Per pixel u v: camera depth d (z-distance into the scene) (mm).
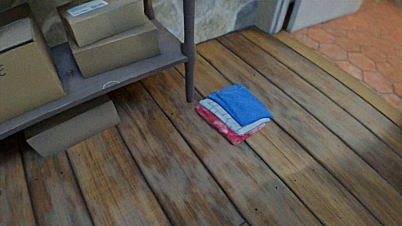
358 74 1025
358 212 608
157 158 702
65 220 568
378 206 618
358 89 951
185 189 642
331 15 1334
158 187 642
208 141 750
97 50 557
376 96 929
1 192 597
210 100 851
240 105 803
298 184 663
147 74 631
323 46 1163
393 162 718
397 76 1042
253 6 1161
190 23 595
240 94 859
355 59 1106
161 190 637
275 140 762
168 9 899
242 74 978
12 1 547
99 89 574
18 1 561
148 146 728
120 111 818
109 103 693
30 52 431
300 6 1096
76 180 648
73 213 582
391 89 970
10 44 401
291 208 617
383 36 1312
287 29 1229
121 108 827
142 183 647
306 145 753
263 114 775
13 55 412
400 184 664
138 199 617
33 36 434
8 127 486
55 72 551
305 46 1147
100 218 578
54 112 532
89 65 574
